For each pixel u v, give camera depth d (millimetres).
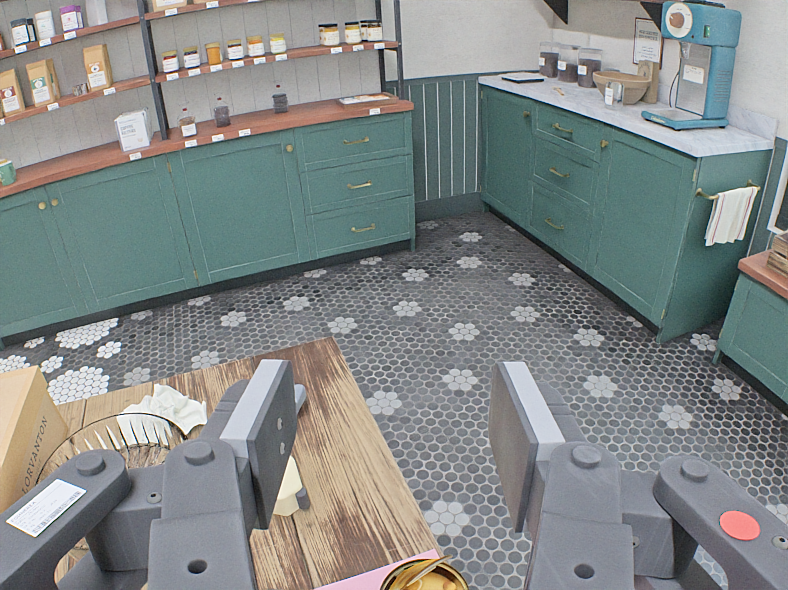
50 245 2156
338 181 2533
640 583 77
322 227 2630
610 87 1991
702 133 1739
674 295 1930
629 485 80
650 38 2164
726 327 1796
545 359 2045
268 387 107
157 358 2206
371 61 2620
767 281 1542
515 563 1310
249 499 89
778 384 1581
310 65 2525
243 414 97
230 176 2329
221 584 51
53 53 2022
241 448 89
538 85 2565
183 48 2136
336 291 2595
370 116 2409
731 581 57
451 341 2190
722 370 1878
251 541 568
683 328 2081
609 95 2013
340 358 856
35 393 640
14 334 2334
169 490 73
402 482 635
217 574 52
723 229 1733
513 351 2104
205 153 2226
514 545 1359
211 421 101
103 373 2129
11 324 2247
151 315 2516
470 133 3050
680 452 1563
